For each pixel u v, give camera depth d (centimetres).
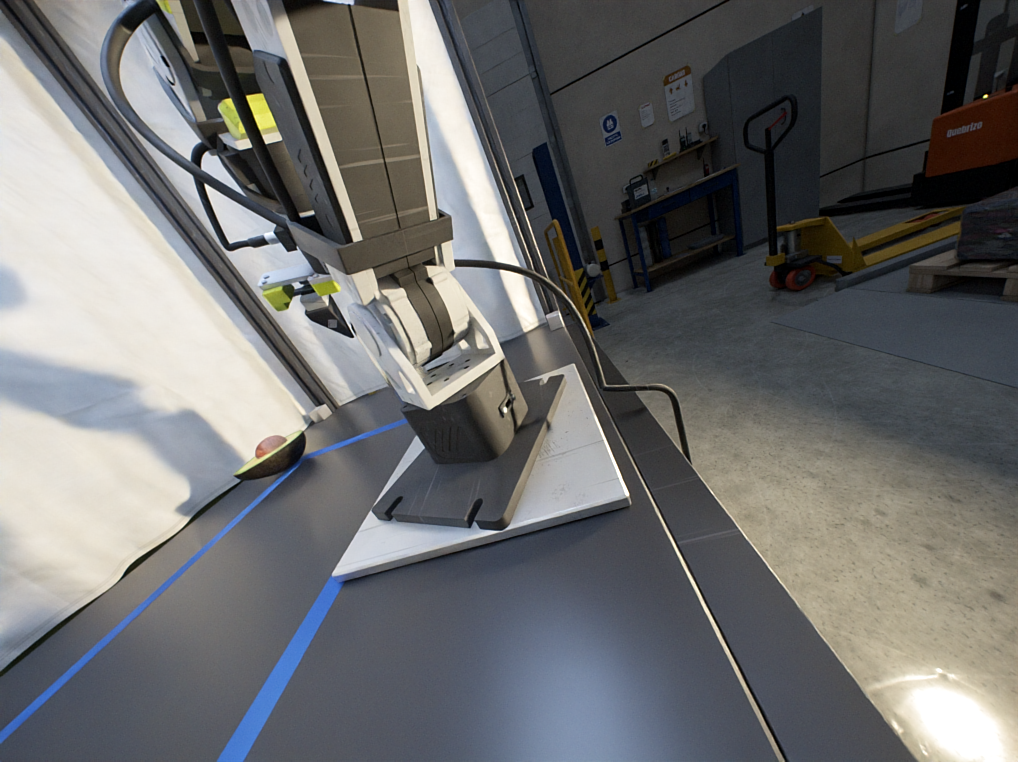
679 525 14.7
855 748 7.8
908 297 148.9
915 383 110.1
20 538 29.3
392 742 11.4
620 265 393.8
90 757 15.9
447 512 19.0
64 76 43.5
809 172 314.7
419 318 19.6
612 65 311.7
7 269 34.6
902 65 290.3
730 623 10.9
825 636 64.9
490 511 17.6
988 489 75.7
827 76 315.5
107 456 37.1
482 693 11.7
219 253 54.7
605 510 16.4
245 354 57.5
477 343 25.1
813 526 83.5
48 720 19.4
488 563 16.7
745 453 112.4
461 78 42.2
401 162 15.4
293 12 10.2
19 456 31.8
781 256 203.7
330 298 34.7
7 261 34.7
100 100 45.6
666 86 318.4
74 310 38.2
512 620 13.6
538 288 54.3
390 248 17.3
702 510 14.9
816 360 141.2
